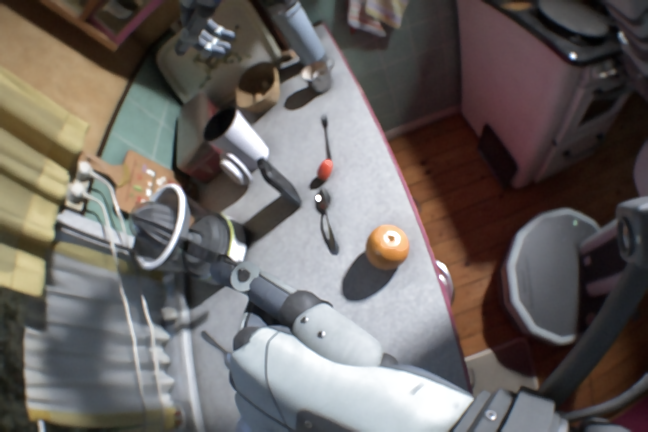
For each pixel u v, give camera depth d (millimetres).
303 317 89
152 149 648
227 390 466
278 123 673
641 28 94
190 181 707
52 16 320
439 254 1153
